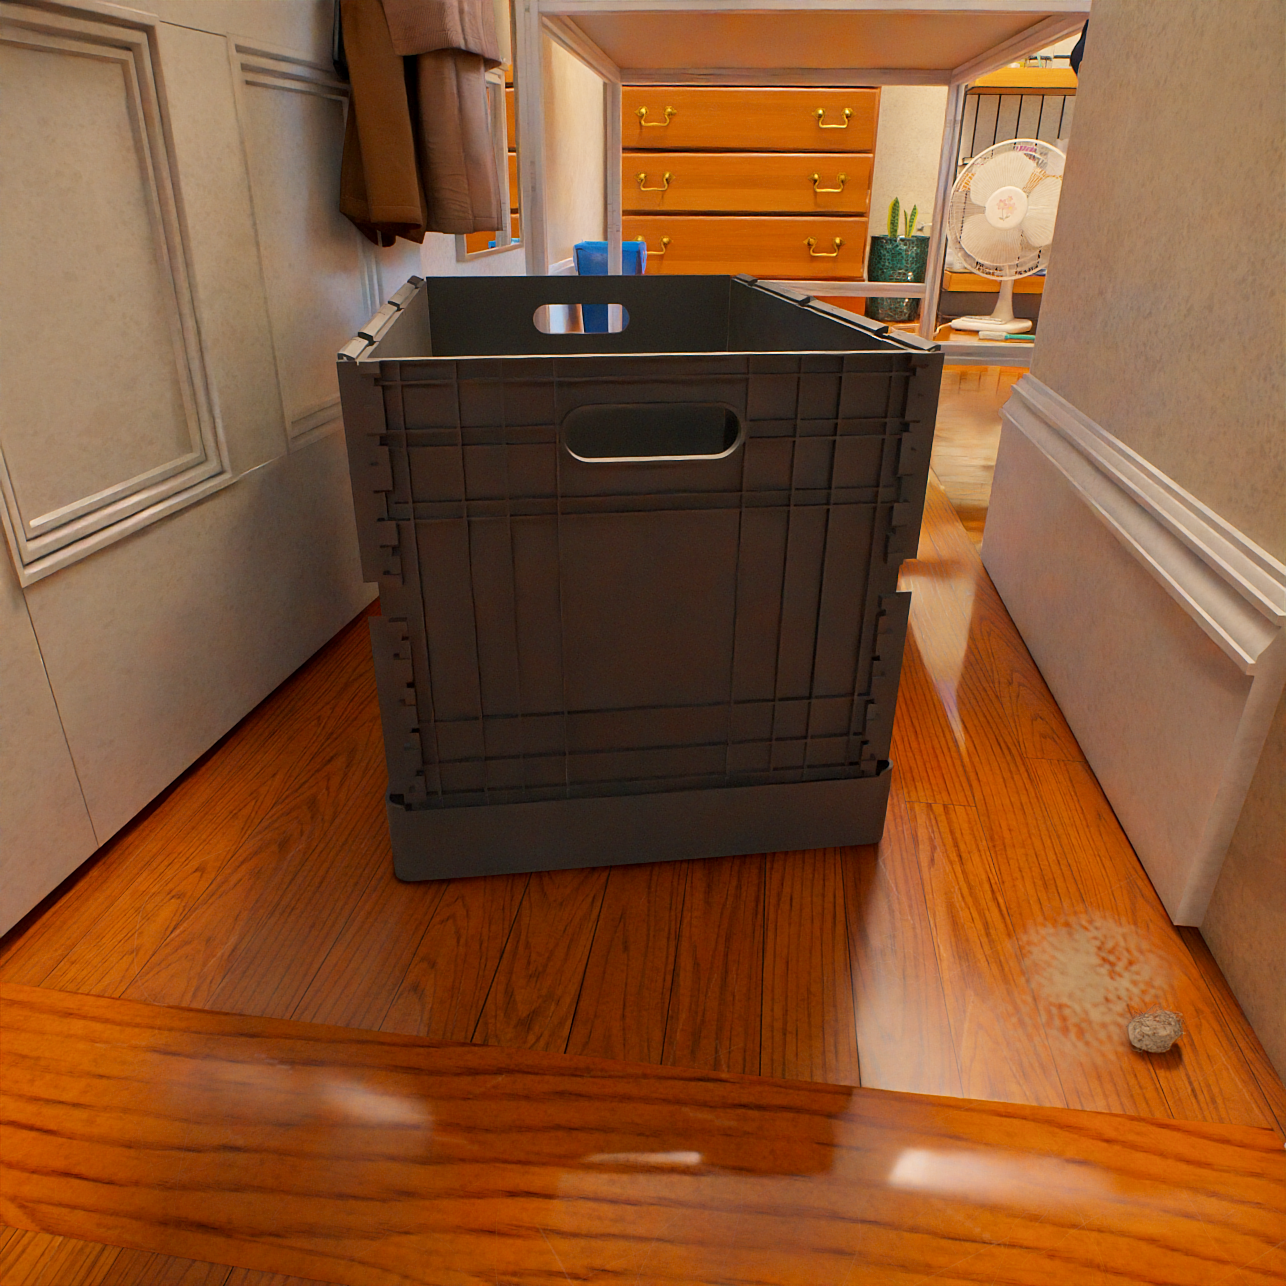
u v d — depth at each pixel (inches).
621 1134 19.66
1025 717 35.76
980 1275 17.04
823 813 27.69
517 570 23.49
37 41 23.02
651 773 26.62
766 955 24.60
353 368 21.01
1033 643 40.02
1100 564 32.72
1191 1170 18.87
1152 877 26.93
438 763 25.37
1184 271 28.88
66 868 26.20
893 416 23.08
